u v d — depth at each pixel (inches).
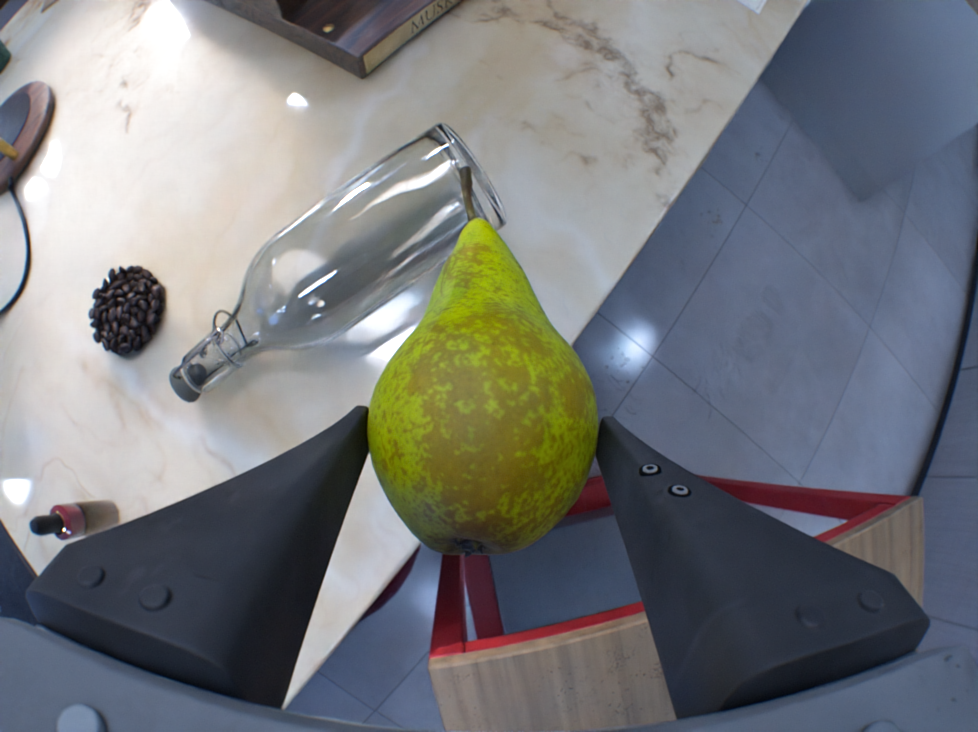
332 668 43.85
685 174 13.89
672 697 2.48
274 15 12.62
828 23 41.25
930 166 59.38
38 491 11.17
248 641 2.01
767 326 52.00
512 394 3.98
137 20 13.84
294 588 2.68
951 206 58.58
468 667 11.13
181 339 12.25
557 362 4.35
